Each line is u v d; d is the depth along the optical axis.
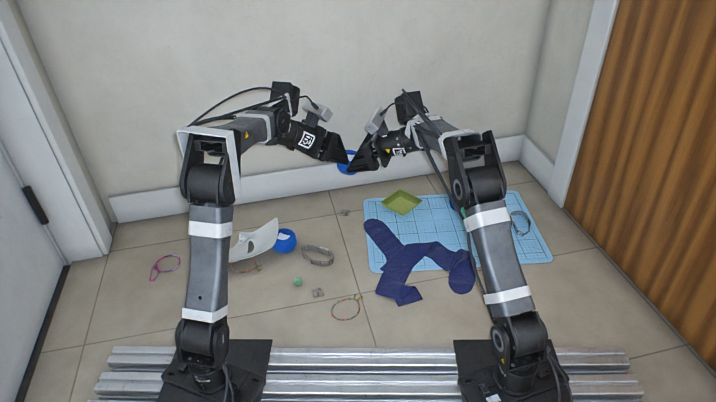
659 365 0.930
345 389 0.875
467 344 0.933
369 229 1.287
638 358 0.945
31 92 0.980
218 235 0.789
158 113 1.208
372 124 1.109
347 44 1.206
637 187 1.034
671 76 0.898
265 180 1.378
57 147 1.060
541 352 0.807
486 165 0.880
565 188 1.289
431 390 0.865
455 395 0.860
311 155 1.123
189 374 0.894
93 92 1.143
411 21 1.205
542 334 0.779
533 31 1.291
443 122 1.001
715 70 0.806
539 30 1.293
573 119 1.204
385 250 1.220
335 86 1.266
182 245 1.275
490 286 0.817
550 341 0.929
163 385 0.889
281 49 1.179
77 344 1.031
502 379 0.831
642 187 1.020
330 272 1.173
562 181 1.296
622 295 1.075
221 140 0.797
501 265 0.815
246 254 1.209
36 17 1.023
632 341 0.977
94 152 1.232
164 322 1.070
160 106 1.198
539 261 1.168
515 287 0.803
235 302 1.109
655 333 0.990
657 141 0.958
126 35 1.085
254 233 1.250
